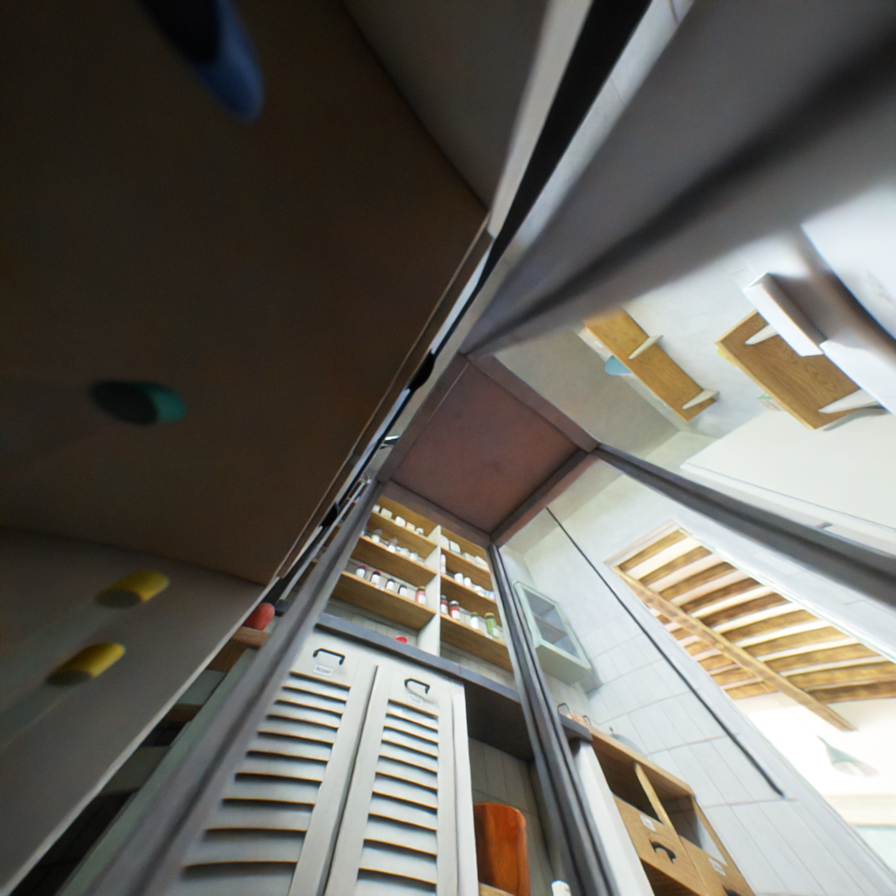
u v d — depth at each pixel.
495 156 0.215
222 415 0.366
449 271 0.289
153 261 0.291
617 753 1.476
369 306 0.304
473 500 0.609
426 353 0.364
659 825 1.315
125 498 0.428
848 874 1.341
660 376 1.785
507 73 0.171
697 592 3.831
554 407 0.464
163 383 0.346
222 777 0.172
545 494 0.557
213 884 0.578
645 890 1.068
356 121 0.245
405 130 0.246
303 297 0.300
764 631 3.960
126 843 0.153
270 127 0.248
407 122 0.244
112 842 0.381
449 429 0.522
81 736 0.350
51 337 0.326
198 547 0.482
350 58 0.233
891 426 1.256
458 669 1.114
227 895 0.578
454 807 0.823
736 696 4.766
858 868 1.328
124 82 0.246
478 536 0.615
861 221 0.387
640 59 0.833
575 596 2.586
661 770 1.555
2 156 0.268
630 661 2.006
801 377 1.234
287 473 0.412
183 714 0.625
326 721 0.768
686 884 1.223
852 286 0.441
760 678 4.255
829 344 0.521
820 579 1.625
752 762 0.256
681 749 1.687
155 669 0.397
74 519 0.444
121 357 0.333
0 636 0.376
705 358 1.564
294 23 0.229
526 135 0.219
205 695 0.475
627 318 1.618
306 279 0.293
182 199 0.269
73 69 0.246
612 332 1.652
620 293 0.066
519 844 0.932
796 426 1.439
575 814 0.281
